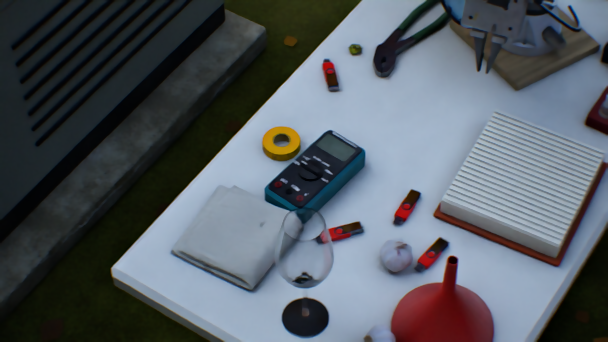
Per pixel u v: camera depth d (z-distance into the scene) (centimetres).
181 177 296.7
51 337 266.4
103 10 270.2
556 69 213.5
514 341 178.0
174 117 299.3
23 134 264.1
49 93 265.2
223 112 310.4
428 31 219.6
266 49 325.0
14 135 261.3
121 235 285.5
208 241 188.1
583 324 267.2
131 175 291.5
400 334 176.9
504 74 212.3
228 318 181.6
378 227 192.3
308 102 209.9
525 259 187.7
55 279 277.5
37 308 272.3
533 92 210.8
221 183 198.5
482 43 196.5
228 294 184.4
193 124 307.9
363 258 188.4
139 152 292.0
